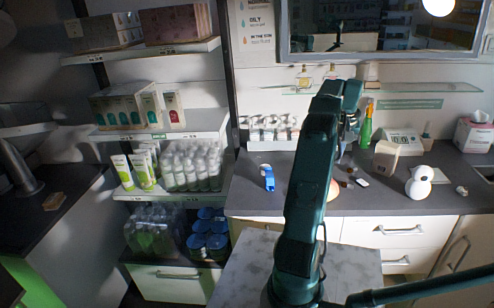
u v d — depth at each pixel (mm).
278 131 1237
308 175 442
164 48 830
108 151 1423
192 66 1105
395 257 938
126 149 1313
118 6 995
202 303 1415
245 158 1153
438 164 1008
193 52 831
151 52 840
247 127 1239
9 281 836
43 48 1136
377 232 874
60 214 1060
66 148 1438
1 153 1066
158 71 1128
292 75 1091
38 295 1039
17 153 1121
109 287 1367
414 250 910
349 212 833
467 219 813
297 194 439
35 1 1024
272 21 985
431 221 829
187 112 1165
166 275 1294
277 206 870
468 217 808
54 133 1390
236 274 648
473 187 870
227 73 1065
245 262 678
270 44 1032
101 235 1327
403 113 1134
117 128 1037
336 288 595
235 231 927
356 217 845
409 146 1074
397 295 385
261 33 1012
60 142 1419
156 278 1319
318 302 473
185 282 1312
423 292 368
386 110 1134
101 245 1323
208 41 849
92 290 1233
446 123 1138
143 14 809
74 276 1123
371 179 959
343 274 625
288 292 448
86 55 860
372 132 1197
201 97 1178
